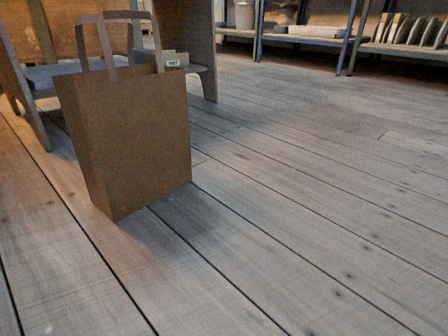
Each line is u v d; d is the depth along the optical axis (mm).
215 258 501
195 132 1017
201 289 445
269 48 3190
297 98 1455
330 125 1114
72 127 528
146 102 530
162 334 382
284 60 2608
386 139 1000
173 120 602
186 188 696
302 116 1203
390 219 609
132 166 560
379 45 1812
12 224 567
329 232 568
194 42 1288
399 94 1578
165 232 557
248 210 624
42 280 453
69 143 910
